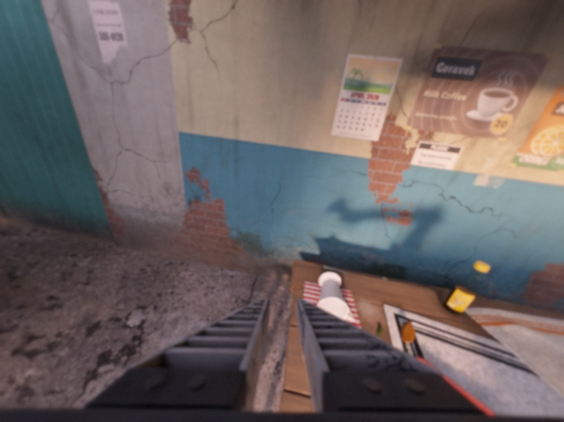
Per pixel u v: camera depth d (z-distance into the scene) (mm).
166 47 1105
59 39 1174
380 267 1483
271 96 1125
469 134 1052
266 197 1389
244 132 1231
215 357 63
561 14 829
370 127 1111
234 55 1070
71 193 1760
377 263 1473
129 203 1607
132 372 52
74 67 1228
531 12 840
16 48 1308
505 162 1081
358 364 63
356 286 706
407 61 969
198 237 1638
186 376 51
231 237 1584
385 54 971
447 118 1038
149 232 1700
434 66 960
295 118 1153
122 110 1294
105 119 1338
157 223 1644
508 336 576
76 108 1338
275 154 1254
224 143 1276
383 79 1012
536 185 1100
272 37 1012
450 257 1361
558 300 1369
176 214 1579
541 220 1172
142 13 1056
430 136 1085
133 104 1266
